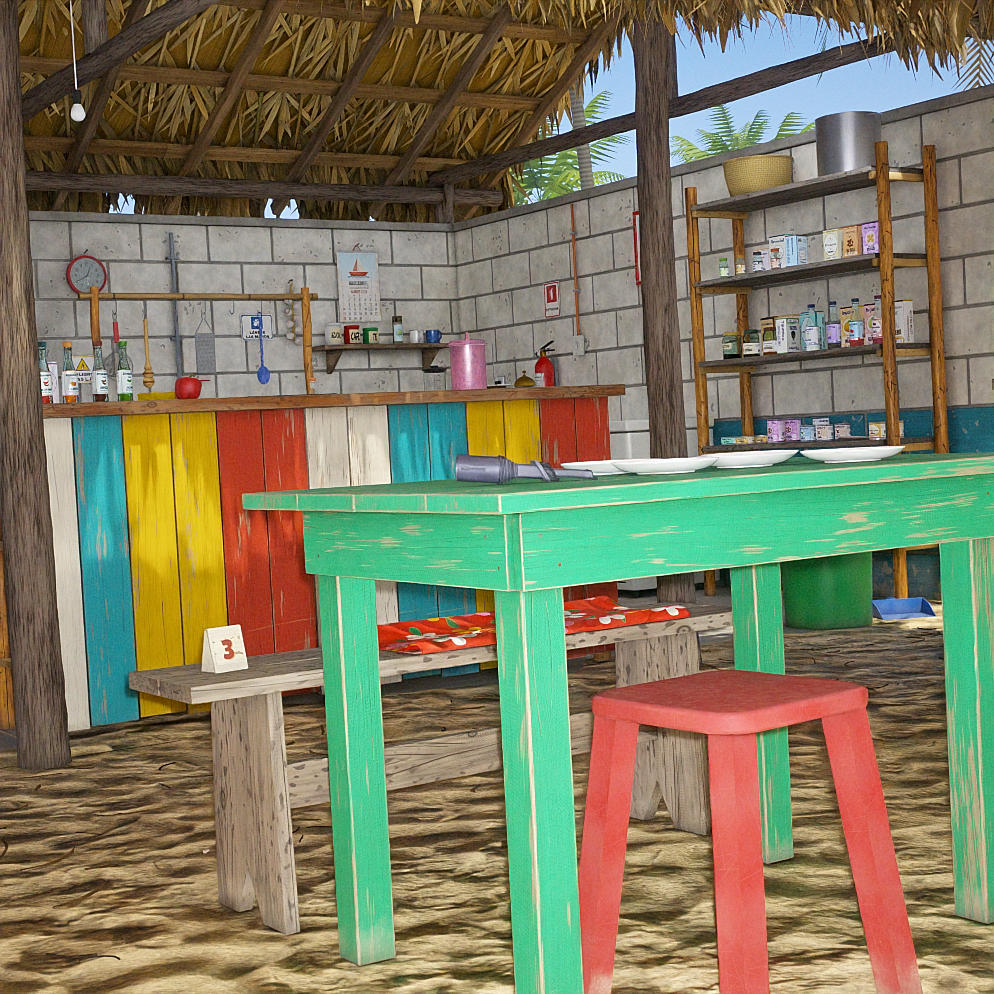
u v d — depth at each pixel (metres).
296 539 5.172
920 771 3.798
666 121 5.612
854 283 7.470
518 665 2.154
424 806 3.720
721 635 6.406
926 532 2.522
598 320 9.082
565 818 2.176
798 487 2.288
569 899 2.179
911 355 6.974
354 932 2.592
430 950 2.657
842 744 2.268
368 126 9.929
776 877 2.974
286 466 5.152
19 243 4.402
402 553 2.347
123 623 4.862
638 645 3.429
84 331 8.968
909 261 6.966
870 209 7.358
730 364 7.714
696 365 7.859
